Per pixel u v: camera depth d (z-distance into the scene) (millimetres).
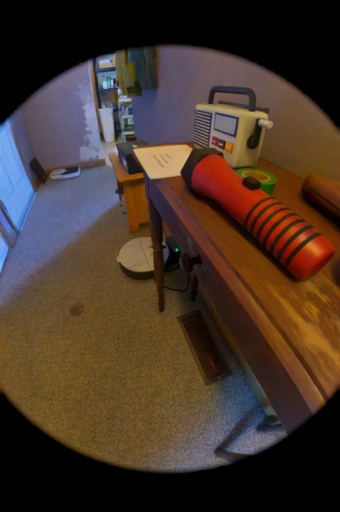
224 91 307
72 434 580
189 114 675
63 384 713
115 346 838
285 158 363
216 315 891
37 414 614
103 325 911
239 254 172
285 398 146
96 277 1128
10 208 1409
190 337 865
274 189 273
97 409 655
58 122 2048
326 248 123
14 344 820
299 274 137
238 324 203
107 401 678
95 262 1218
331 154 270
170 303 998
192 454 549
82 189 2018
